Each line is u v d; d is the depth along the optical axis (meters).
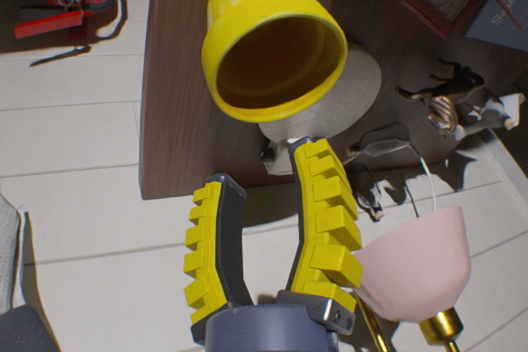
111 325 0.382
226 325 0.114
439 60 0.444
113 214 0.471
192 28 0.302
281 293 0.124
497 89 0.568
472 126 0.542
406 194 0.661
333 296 0.115
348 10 0.339
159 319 0.405
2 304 0.301
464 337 0.499
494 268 0.610
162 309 0.413
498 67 0.510
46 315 0.363
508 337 0.519
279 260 0.503
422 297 0.259
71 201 0.462
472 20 0.401
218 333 0.114
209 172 0.493
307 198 0.145
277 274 0.488
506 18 0.411
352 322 0.126
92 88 0.600
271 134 0.438
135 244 0.455
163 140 0.409
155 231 0.475
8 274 0.329
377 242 0.273
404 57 0.424
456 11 0.369
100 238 0.444
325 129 0.466
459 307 0.533
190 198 0.524
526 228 0.716
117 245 0.446
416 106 0.526
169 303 0.421
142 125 0.398
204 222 0.169
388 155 0.630
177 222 0.494
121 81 0.631
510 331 0.528
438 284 0.257
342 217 0.131
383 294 0.276
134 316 0.398
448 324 0.264
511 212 0.733
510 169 0.816
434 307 0.265
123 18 0.759
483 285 0.576
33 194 0.449
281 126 0.431
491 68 0.506
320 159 0.153
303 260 0.130
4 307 0.303
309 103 0.288
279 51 0.308
